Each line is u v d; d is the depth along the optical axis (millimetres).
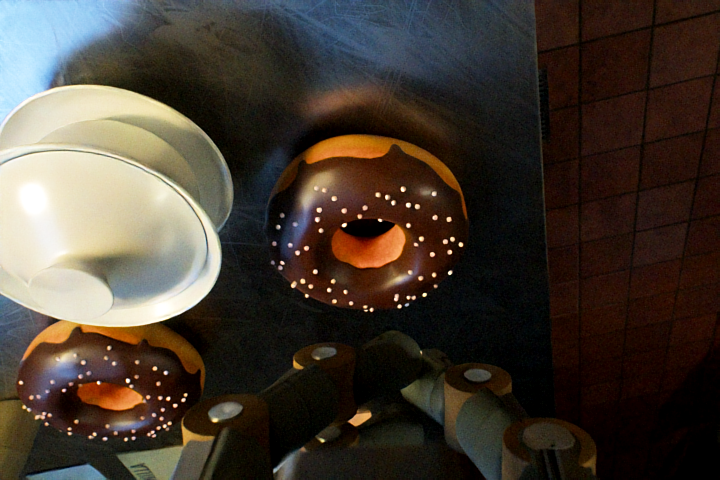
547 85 1311
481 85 273
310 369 120
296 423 110
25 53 244
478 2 247
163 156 238
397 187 260
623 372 2143
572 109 1365
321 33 250
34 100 233
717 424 2463
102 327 329
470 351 413
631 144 1449
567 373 2112
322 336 387
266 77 261
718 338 2036
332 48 255
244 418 102
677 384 2235
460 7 248
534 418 116
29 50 243
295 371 123
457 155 299
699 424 2468
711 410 2396
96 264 217
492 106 282
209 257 247
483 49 262
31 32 238
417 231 274
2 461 372
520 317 393
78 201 209
